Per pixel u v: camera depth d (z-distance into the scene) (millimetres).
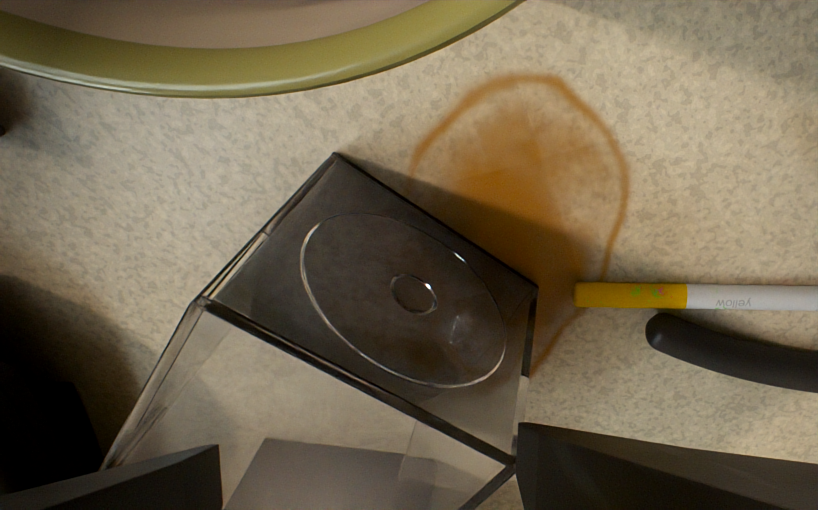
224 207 186
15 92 166
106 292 204
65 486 59
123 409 235
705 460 61
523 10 154
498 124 171
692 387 228
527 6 154
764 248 194
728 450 248
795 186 182
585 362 221
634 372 224
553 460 81
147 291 203
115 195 183
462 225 188
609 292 195
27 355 219
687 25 156
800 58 161
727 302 196
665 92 166
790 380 208
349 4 63
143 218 188
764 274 199
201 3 59
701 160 177
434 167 178
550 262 196
